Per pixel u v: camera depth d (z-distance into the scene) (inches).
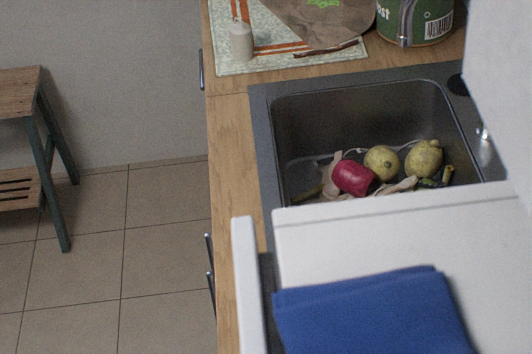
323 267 27.35
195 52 102.21
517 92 22.01
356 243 28.05
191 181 109.84
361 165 62.44
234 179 56.82
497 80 23.64
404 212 29.01
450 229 28.18
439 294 25.58
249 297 26.74
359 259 27.49
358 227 28.62
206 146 112.94
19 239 104.16
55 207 98.31
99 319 93.21
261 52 68.36
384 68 65.41
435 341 24.25
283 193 57.28
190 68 103.79
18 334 92.54
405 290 25.70
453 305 25.26
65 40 99.23
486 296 25.87
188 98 107.00
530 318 25.09
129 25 98.66
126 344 90.22
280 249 28.15
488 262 26.92
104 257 100.52
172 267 98.32
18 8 95.67
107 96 105.54
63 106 105.96
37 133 95.18
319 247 28.06
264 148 58.91
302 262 27.60
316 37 69.32
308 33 69.90
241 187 56.14
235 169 57.61
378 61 66.23
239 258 28.09
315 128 65.96
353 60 66.63
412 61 65.83
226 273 50.31
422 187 60.24
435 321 24.82
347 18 71.21
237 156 58.67
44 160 96.36
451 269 26.83
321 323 25.07
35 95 94.80
